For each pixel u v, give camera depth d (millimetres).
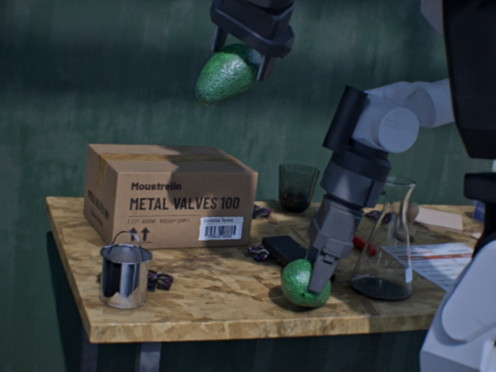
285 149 1938
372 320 1271
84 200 1565
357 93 1153
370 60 1943
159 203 1417
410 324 1298
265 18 1051
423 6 887
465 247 1665
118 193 1380
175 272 1347
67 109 1754
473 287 886
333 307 1284
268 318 1214
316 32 1890
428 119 1214
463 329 900
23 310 1843
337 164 1182
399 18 1950
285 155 1943
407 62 1991
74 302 1875
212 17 1100
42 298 1857
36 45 1686
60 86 1735
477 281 881
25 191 1766
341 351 2173
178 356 2002
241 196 1482
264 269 1412
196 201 1446
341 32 1909
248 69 1126
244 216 1496
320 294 1211
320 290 1188
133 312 1174
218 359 2053
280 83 1885
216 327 1183
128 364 1977
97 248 1407
